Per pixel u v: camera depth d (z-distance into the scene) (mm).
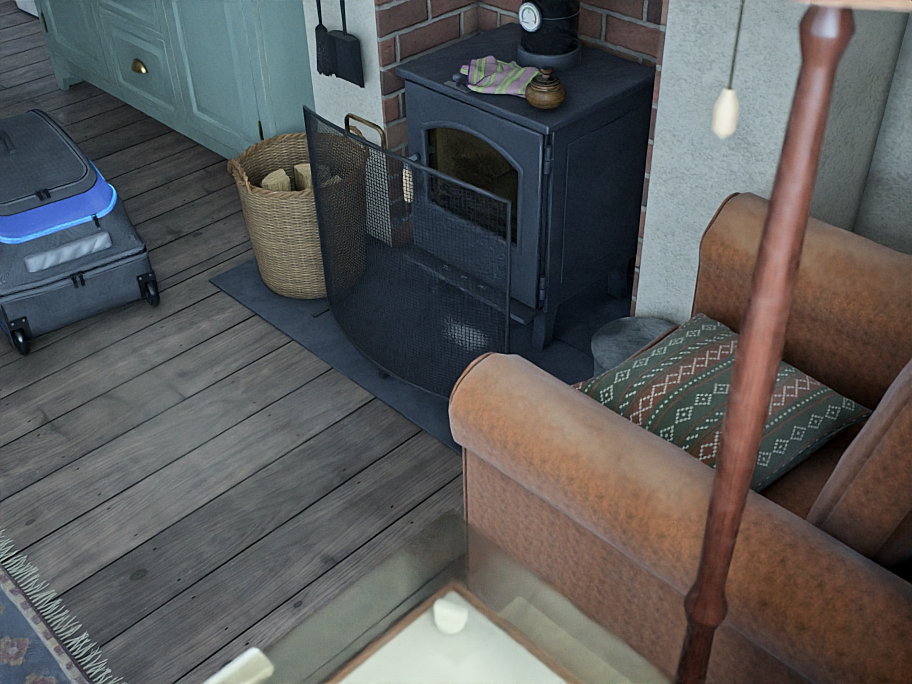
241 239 2819
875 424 1103
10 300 2315
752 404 754
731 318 1720
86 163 2436
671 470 1180
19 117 2668
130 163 3205
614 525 1194
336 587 1837
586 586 1354
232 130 2905
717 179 1859
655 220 2016
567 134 2049
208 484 2055
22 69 3852
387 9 2365
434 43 2523
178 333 2472
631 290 2568
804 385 1468
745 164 1799
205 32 2758
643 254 2083
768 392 749
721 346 1529
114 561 1900
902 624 1004
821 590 1046
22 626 1775
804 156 631
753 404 754
